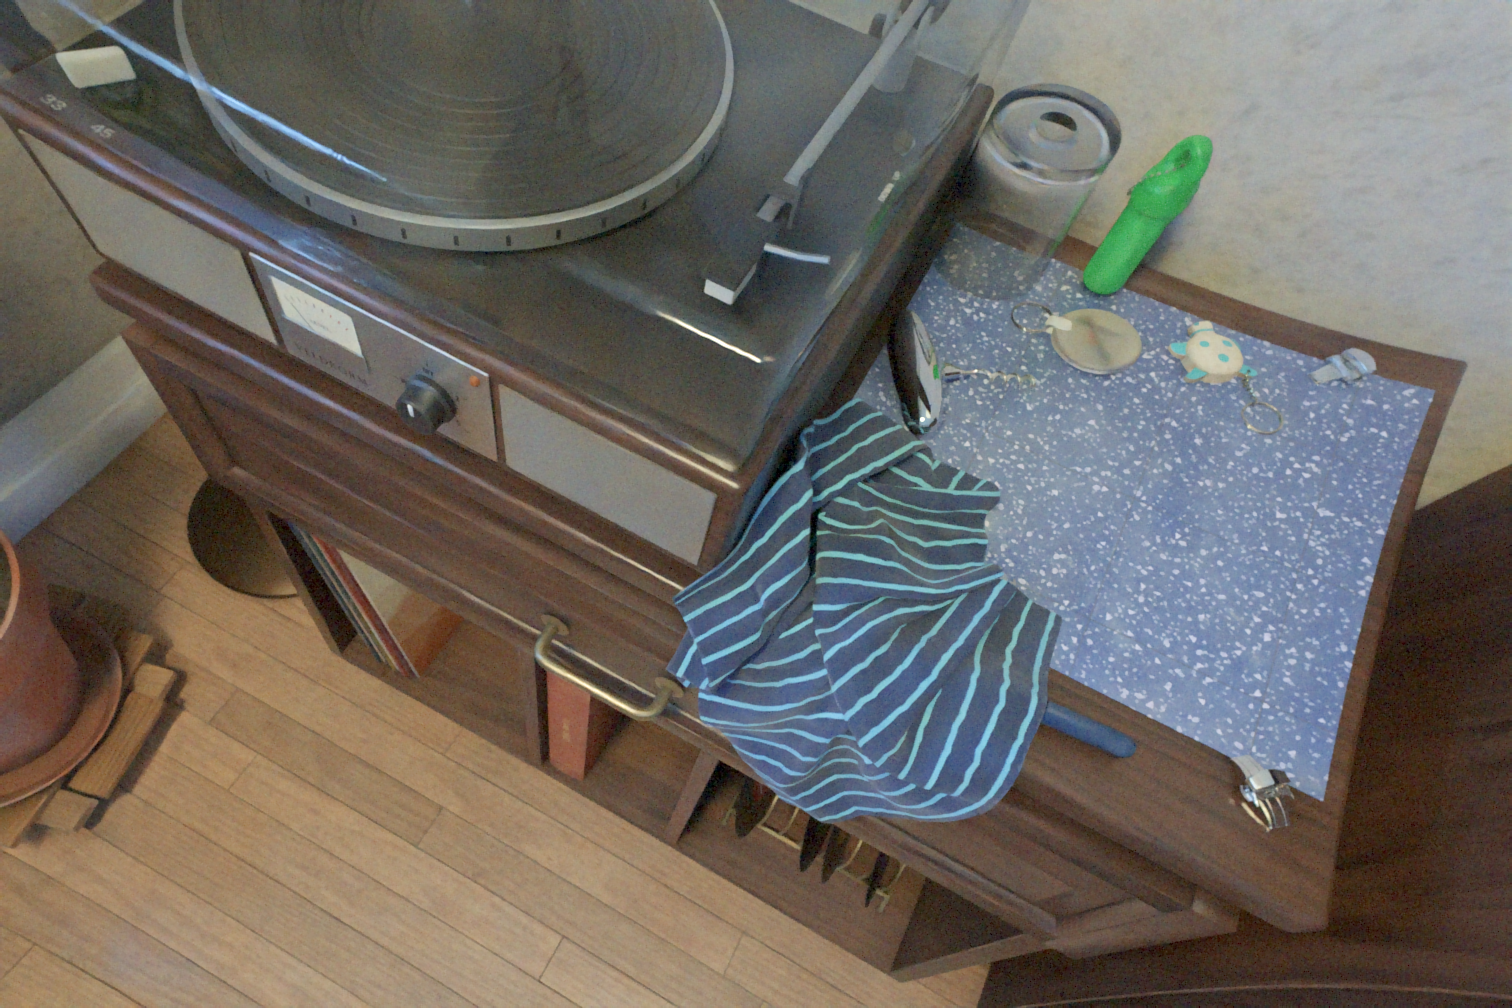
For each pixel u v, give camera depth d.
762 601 0.488
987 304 0.632
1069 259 0.661
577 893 1.126
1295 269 0.661
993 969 0.993
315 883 1.105
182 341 0.576
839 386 0.589
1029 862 0.543
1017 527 0.549
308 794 1.151
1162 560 0.548
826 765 0.564
